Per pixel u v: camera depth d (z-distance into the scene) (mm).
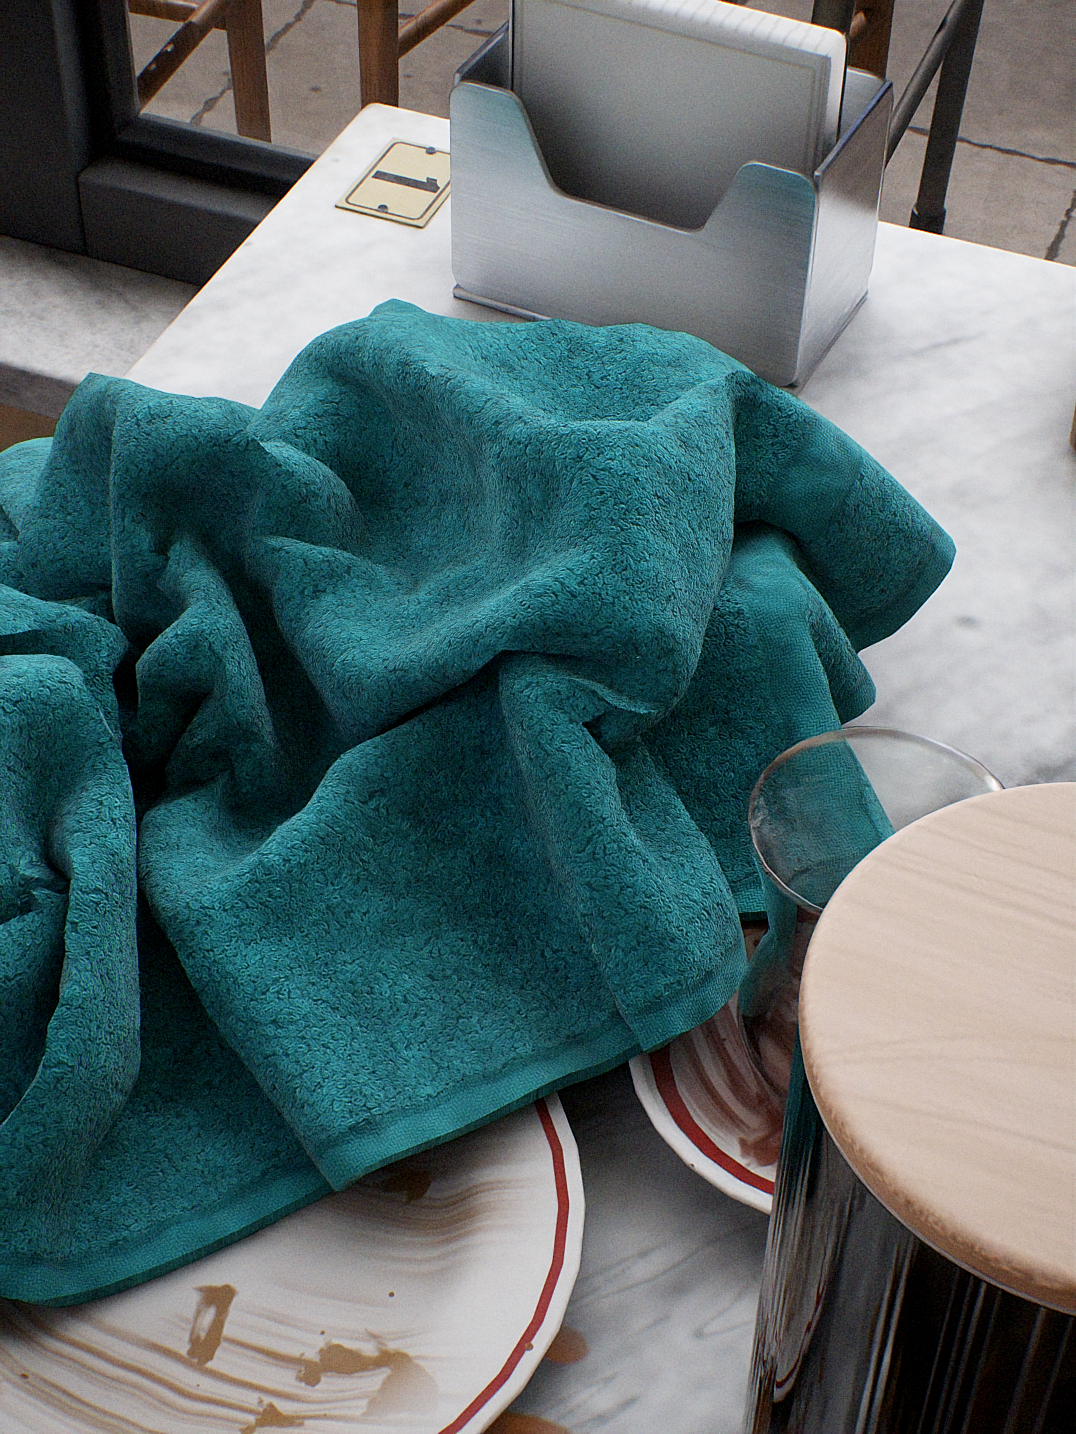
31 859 586
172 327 841
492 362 701
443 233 883
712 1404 554
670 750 640
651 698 607
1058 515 777
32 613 633
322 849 607
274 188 1246
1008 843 398
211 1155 587
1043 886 391
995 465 794
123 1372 550
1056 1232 345
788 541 673
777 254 781
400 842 621
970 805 403
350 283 860
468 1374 541
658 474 621
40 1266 554
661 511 617
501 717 631
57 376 1225
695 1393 556
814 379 825
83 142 1260
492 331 712
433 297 855
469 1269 563
